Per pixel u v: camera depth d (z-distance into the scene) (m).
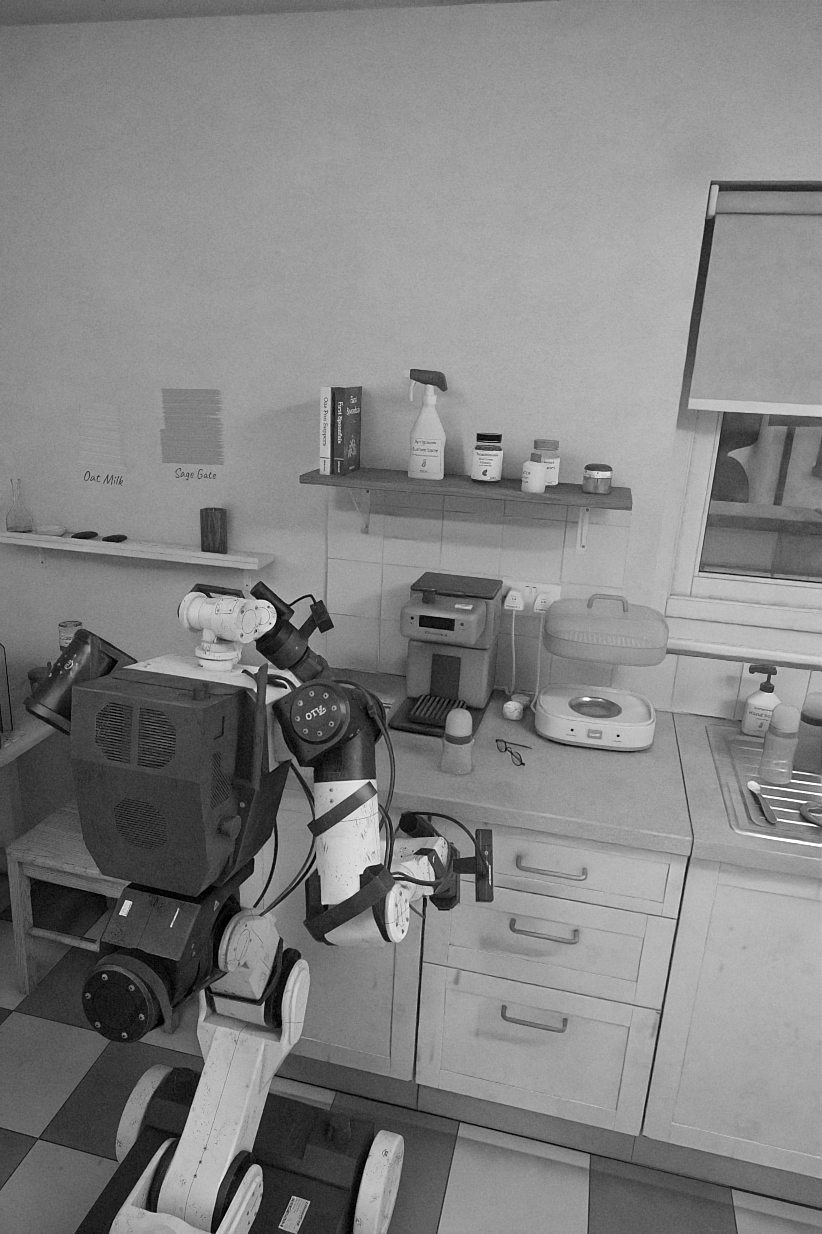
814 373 1.821
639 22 1.660
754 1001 1.596
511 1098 1.800
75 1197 1.726
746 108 1.659
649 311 1.809
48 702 1.240
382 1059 1.855
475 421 1.968
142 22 1.885
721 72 1.652
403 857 1.382
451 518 2.043
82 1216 1.689
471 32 1.735
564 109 1.735
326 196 1.899
